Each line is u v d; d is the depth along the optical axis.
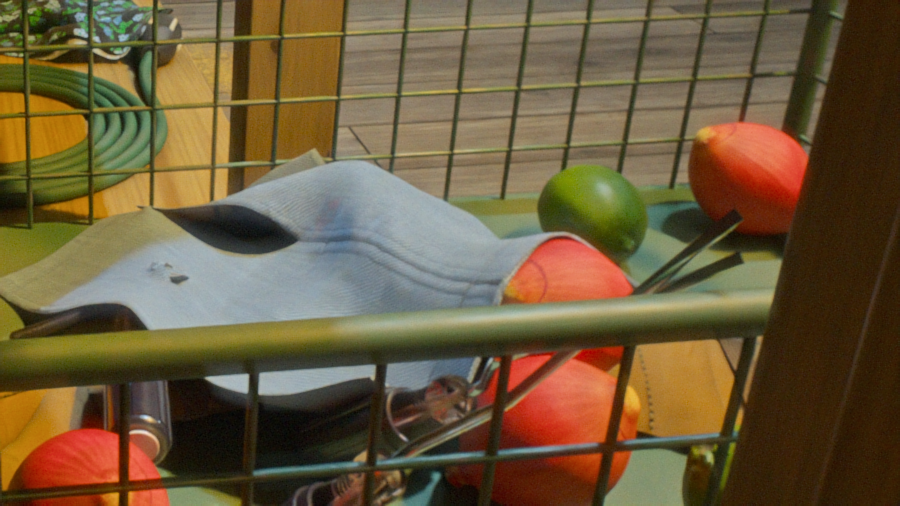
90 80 0.789
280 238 0.811
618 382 0.404
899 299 0.125
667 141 0.852
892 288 0.126
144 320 0.621
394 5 2.144
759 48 0.830
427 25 2.044
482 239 0.683
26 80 0.785
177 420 0.636
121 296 0.652
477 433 0.554
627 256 0.750
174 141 1.200
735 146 0.777
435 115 1.699
